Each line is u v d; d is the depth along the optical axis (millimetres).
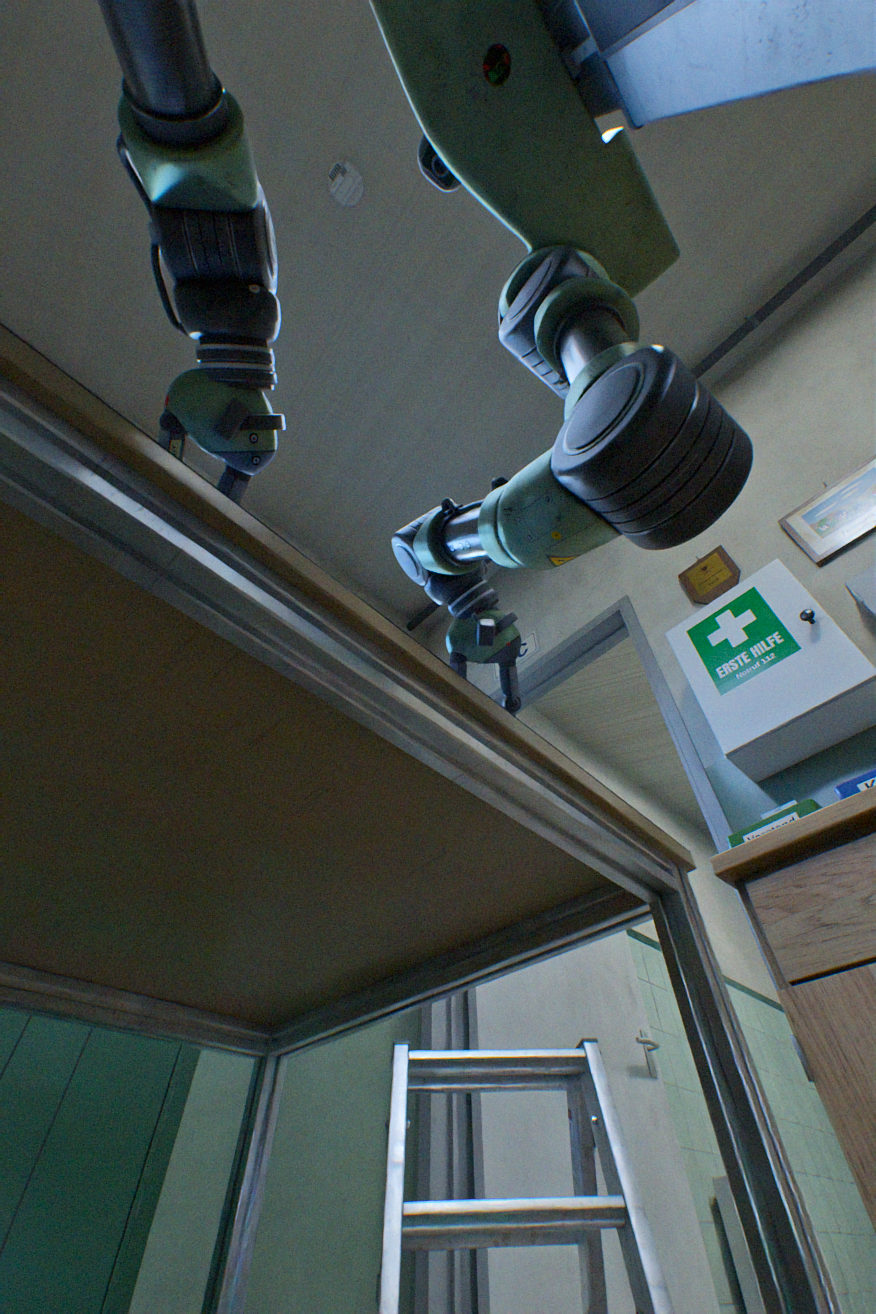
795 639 1265
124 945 725
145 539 306
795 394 1927
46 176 1860
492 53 585
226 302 423
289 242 1984
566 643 2137
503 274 2062
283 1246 1185
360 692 389
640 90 478
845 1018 651
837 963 682
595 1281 1068
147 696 438
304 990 846
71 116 1769
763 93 326
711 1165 2306
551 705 3564
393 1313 785
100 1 293
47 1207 982
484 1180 1449
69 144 1811
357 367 2253
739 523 1801
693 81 389
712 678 1377
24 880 612
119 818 543
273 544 364
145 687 431
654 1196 1796
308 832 568
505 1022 1785
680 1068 2526
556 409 2381
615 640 2108
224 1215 795
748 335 2216
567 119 618
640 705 3588
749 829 875
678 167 1884
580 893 671
